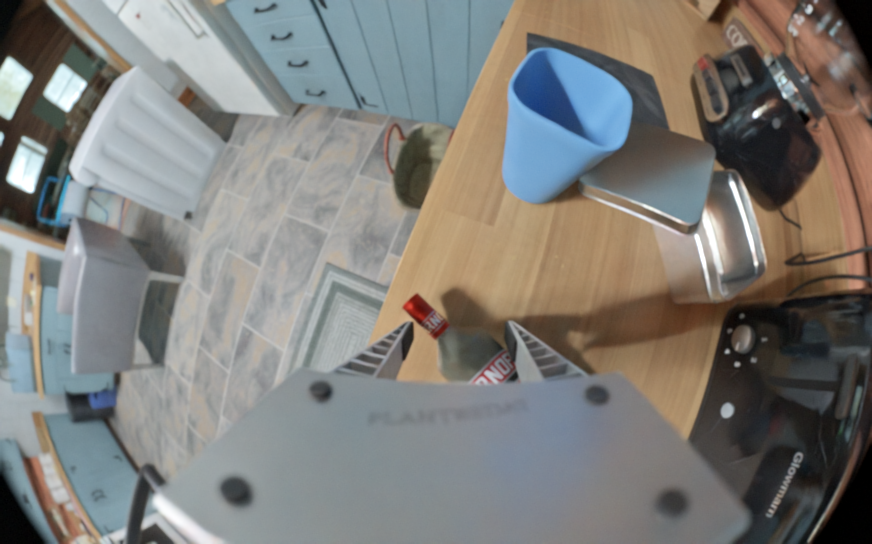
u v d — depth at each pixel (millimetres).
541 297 184
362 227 1186
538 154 131
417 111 1071
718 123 158
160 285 1253
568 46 235
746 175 157
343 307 1113
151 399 1088
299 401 53
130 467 834
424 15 581
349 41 750
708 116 169
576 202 196
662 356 163
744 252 137
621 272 182
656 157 154
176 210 1179
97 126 510
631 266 182
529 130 118
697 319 164
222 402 1062
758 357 93
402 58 785
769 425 55
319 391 55
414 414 51
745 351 107
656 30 247
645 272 179
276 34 743
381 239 1167
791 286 142
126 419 1059
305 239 1201
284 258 1192
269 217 1248
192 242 1280
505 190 203
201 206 1328
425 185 1198
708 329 160
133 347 866
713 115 160
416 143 1145
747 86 107
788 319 73
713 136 172
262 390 1066
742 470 57
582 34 242
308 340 1093
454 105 955
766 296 151
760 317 106
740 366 109
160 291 1242
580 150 107
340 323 1099
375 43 740
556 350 175
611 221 191
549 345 177
